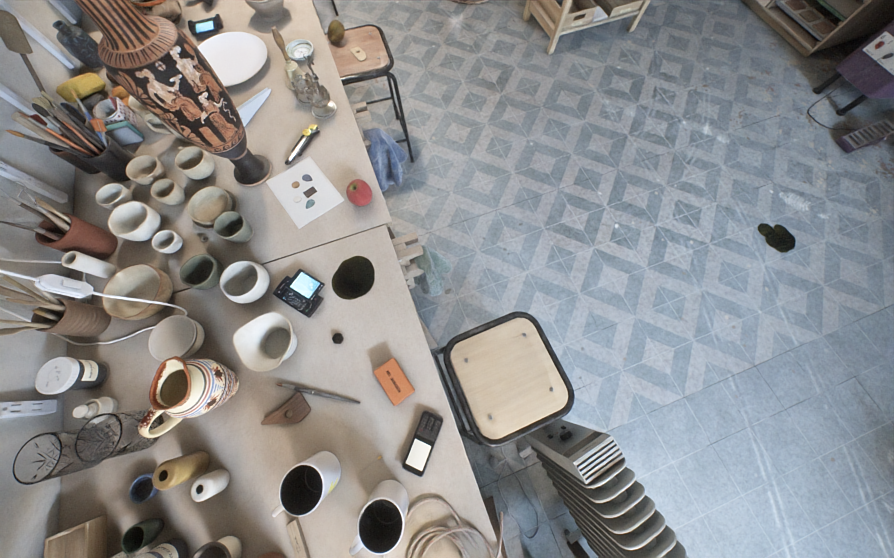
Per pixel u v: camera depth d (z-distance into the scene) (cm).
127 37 49.2
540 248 169.7
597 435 90.3
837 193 180.3
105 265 73.5
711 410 141.1
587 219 175.7
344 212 81.2
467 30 231.7
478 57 221.7
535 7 219.3
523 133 197.5
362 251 77.3
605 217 176.0
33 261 65.8
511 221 175.6
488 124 200.2
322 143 89.1
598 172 186.7
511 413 86.6
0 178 68.8
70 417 64.7
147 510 59.0
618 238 171.4
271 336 69.6
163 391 56.7
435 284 98.0
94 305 73.0
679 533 125.6
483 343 93.3
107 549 57.0
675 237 171.3
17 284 57.7
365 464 61.3
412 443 61.4
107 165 79.4
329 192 83.3
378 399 65.4
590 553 123.5
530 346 92.9
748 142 193.6
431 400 65.3
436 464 61.2
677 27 231.1
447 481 60.2
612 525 79.0
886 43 173.0
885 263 165.1
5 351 59.7
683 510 128.2
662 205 178.4
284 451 62.2
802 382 144.9
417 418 64.1
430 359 68.2
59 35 92.0
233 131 68.6
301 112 93.3
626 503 77.8
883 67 176.7
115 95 93.2
